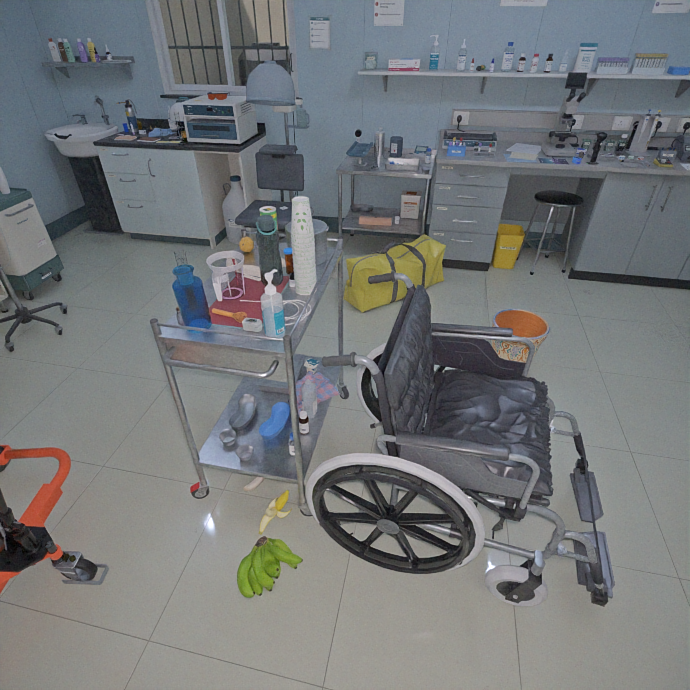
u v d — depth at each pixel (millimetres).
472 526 1368
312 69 3465
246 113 3453
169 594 1605
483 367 1747
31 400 2418
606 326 2933
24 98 3691
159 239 4081
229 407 2024
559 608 1556
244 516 1850
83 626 1523
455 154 3105
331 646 1470
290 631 1505
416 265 3099
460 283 3412
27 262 3112
